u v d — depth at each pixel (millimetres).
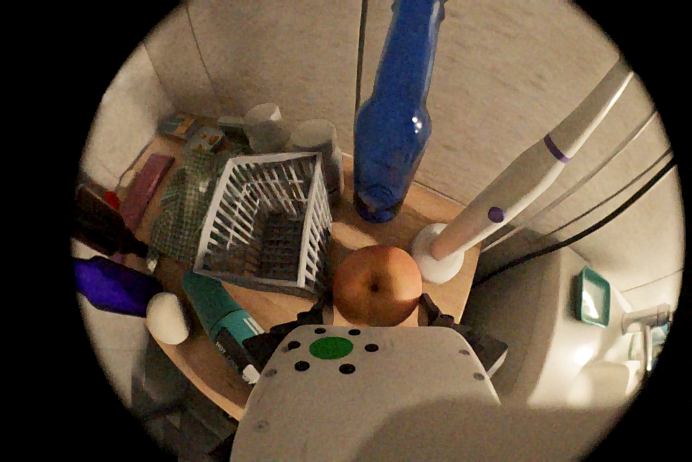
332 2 91
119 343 224
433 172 245
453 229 164
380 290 155
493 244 226
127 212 194
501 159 179
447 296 225
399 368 69
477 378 62
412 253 223
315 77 177
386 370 68
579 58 53
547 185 80
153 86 193
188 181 199
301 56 153
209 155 254
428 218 259
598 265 204
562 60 65
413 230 251
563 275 196
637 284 156
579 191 147
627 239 132
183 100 271
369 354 79
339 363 72
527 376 164
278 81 193
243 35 126
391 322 151
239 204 163
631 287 173
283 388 54
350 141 257
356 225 245
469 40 94
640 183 78
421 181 270
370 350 82
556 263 211
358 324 157
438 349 83
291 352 78
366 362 73
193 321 176
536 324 201
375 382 61
